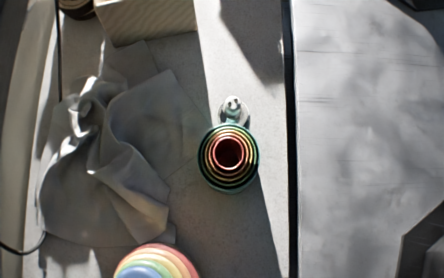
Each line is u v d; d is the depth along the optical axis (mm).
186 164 571
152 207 524
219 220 550
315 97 576
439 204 523
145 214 533
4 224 503
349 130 563
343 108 572
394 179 543
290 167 1048
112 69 596
